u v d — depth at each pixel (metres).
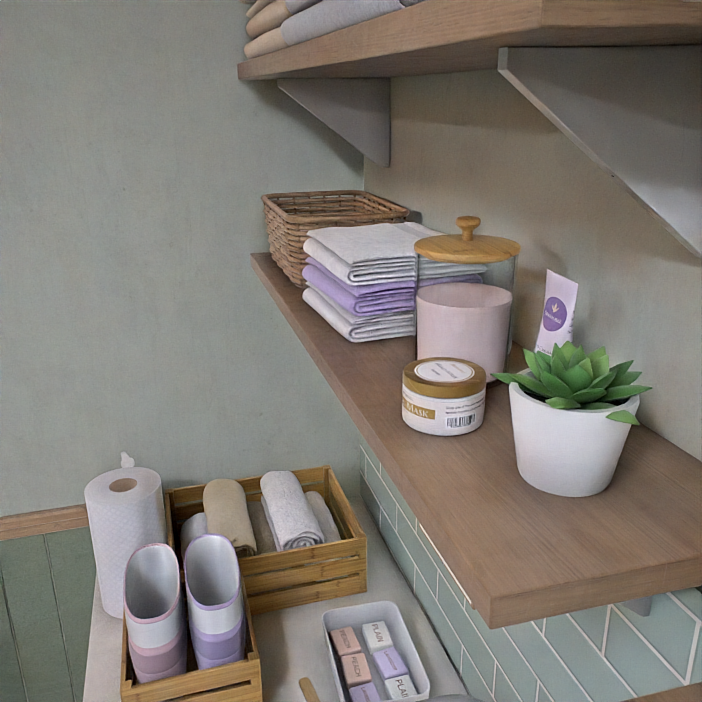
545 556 0.432
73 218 1.203
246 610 1.054
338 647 1.111
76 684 1.532
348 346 0.796
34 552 1.396
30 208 1.180
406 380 0.588
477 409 0.585
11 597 1.417
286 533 1.218
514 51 0.407
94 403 1.327
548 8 0.289
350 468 1.538
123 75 1.149
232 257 1.301
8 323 1.235
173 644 0.941
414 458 0.549
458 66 0.690
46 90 1.127
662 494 0.498
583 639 0.722
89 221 1.212
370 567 1.330
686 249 0.537
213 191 1.251
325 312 0.867
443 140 0.948
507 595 0.401
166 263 1.272
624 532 0.455
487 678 0.977
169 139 1.201
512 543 0.445
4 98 1.116
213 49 1.172
